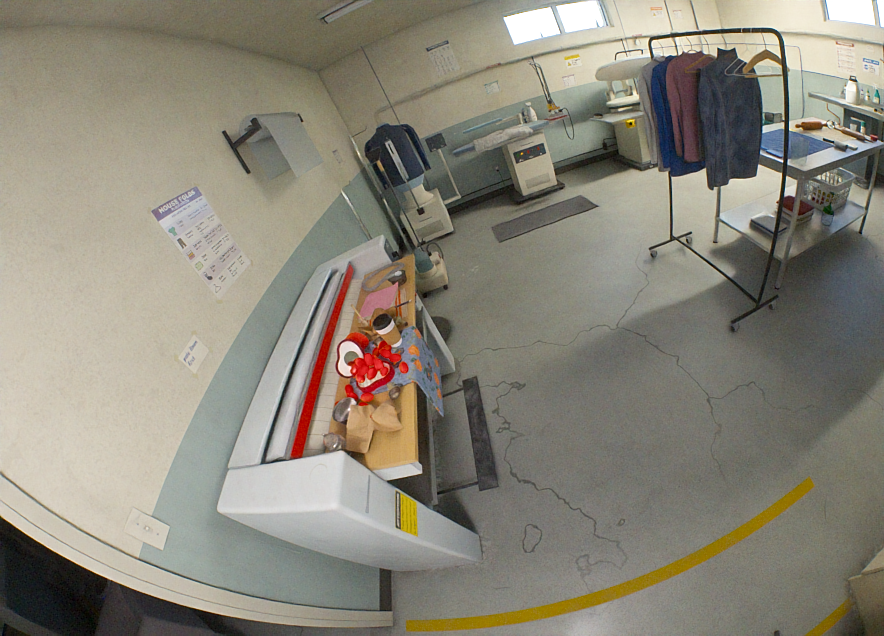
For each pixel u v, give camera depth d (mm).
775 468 771
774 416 920
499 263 2903
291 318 1247
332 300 1303
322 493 538
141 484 465
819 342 952
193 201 930
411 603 1057
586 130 3692
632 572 832
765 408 975
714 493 881
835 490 498
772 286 1367
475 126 3657
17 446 199
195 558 493
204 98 1045
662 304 1753
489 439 1467
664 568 778
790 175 930
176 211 838
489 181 4147
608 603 779
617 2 2446
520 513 1244
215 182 1075
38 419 269
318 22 1683
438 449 1695
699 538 787
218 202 1075
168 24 694
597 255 2402
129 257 623
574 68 3140
